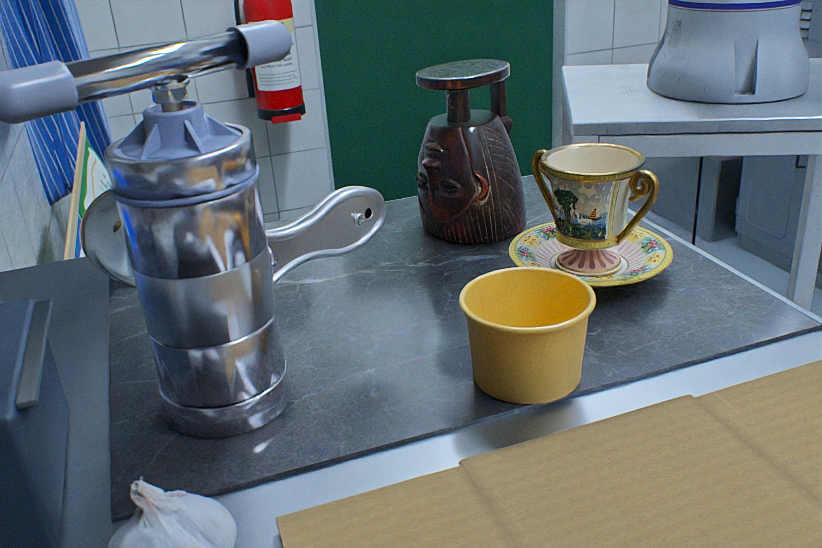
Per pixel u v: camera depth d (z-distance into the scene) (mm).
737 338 471
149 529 301
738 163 2644
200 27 2393
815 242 1243
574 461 373
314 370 468
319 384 454
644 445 381
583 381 441
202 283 377
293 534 341
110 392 460
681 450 376
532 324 472
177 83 361
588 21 2824
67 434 430
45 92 316
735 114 906
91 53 2318
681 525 332
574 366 424
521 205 629
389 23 2662
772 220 2493
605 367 452
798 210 2380
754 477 355
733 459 367
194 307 381
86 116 1669
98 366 493
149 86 356
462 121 604
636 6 2866
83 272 625
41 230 1479
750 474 357
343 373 463
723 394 414
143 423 430
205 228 366
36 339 373
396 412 425
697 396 415
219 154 358
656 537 327
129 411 441
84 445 420
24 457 326
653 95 1008
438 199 613
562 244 588
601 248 532
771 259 2560
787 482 351
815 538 320
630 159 537
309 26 2501
